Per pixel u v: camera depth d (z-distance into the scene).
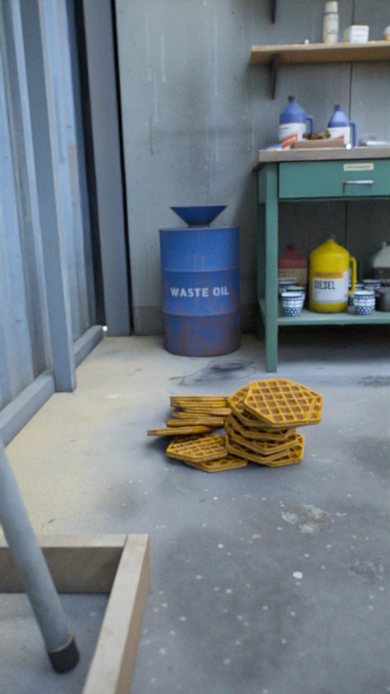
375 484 1.385
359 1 2.627
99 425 1.818
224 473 1.466
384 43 2.439
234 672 0.839
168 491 1.381
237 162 2.819
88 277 3.094
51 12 2.446
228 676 0.832
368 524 1.214
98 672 0.721
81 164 2.956
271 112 2.757
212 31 2.680
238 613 0.960
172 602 0.991
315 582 1.033
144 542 1.000
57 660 0.835
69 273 2.710
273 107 2.751
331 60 2.660
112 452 1.613
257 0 2.641
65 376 2.140
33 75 1.888
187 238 2.480
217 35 2.683
